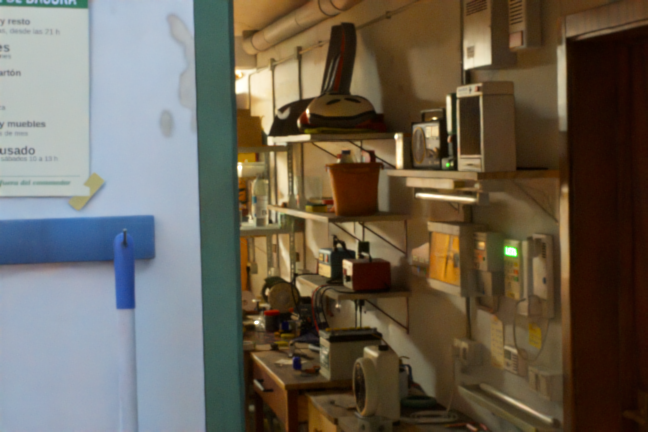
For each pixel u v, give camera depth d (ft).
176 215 5.638
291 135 16.499
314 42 20.429
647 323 10.397
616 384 10.670
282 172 23.630
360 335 15.279
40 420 5.545
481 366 12.952
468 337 13.218
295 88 22.110
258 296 24.244
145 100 5.586
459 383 13.678
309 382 15.136
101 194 5.562
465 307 13.220
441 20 13.862
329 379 15.216
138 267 5.611
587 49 10.486
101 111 5.547
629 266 10.604
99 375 5.593
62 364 5.556
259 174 22.827
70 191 5.518
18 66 5.442
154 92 5.594
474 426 12.800
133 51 5.566
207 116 5.649
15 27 5.432
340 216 15.348
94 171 5.551
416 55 14.841
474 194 12.982
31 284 5.512
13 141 5.460
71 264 5.546
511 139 10.658
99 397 5.597
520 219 11.734
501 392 12.222
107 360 5.598
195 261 5.665
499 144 10.637
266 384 16.485
